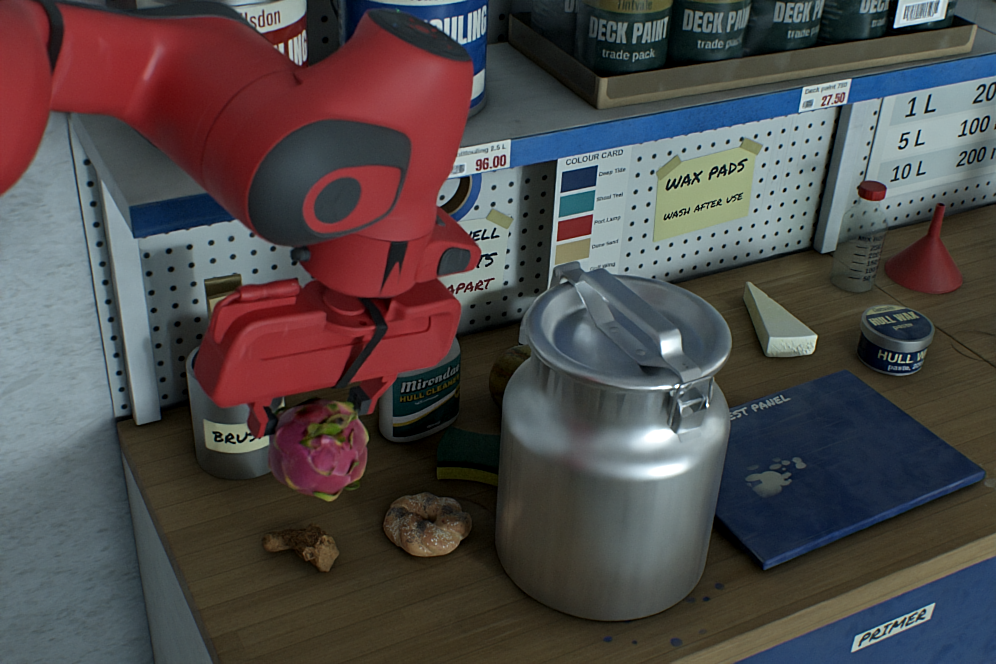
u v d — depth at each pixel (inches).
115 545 63.21
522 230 64.98
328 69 28.38
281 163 27.08
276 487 55.33
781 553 51.94
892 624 54.93
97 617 65.07
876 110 73.06
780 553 51.93
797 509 54.35
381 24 29.08
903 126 74.67
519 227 64.78
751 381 63.92
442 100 29.56
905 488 55.89
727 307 70.03
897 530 54.65
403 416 57.32
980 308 71.11
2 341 54.51
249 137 27.29
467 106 30.61
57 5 26.26
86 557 62.73
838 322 69.17
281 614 48.90
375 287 32.25
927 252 72.40
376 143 28.34
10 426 56.86
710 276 72.91
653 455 45.25
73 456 59.29
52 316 55.03
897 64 56.90
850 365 65.57
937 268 72.35
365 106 28.28
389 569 51.27
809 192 73.95
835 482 56.04
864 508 54.60
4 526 59.47
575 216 62.74
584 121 49.82
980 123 77.93
